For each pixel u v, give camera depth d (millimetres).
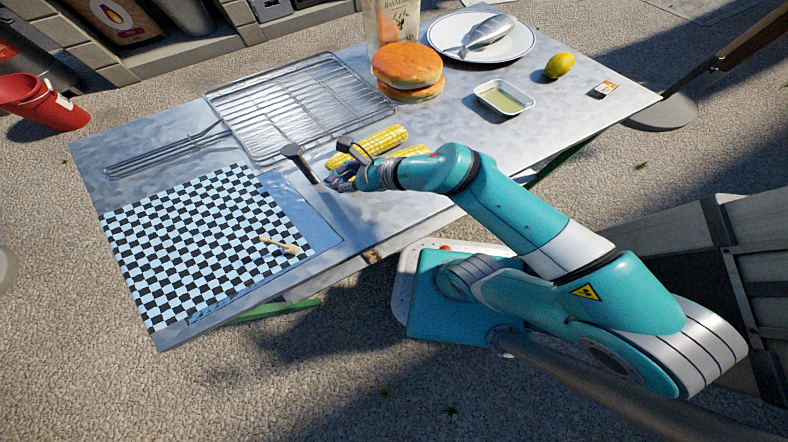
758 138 1437
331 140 552
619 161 1386
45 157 1450
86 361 1026
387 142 501
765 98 1560
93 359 1028
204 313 410
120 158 540
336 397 965
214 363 1017
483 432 916
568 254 203
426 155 300
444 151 283
